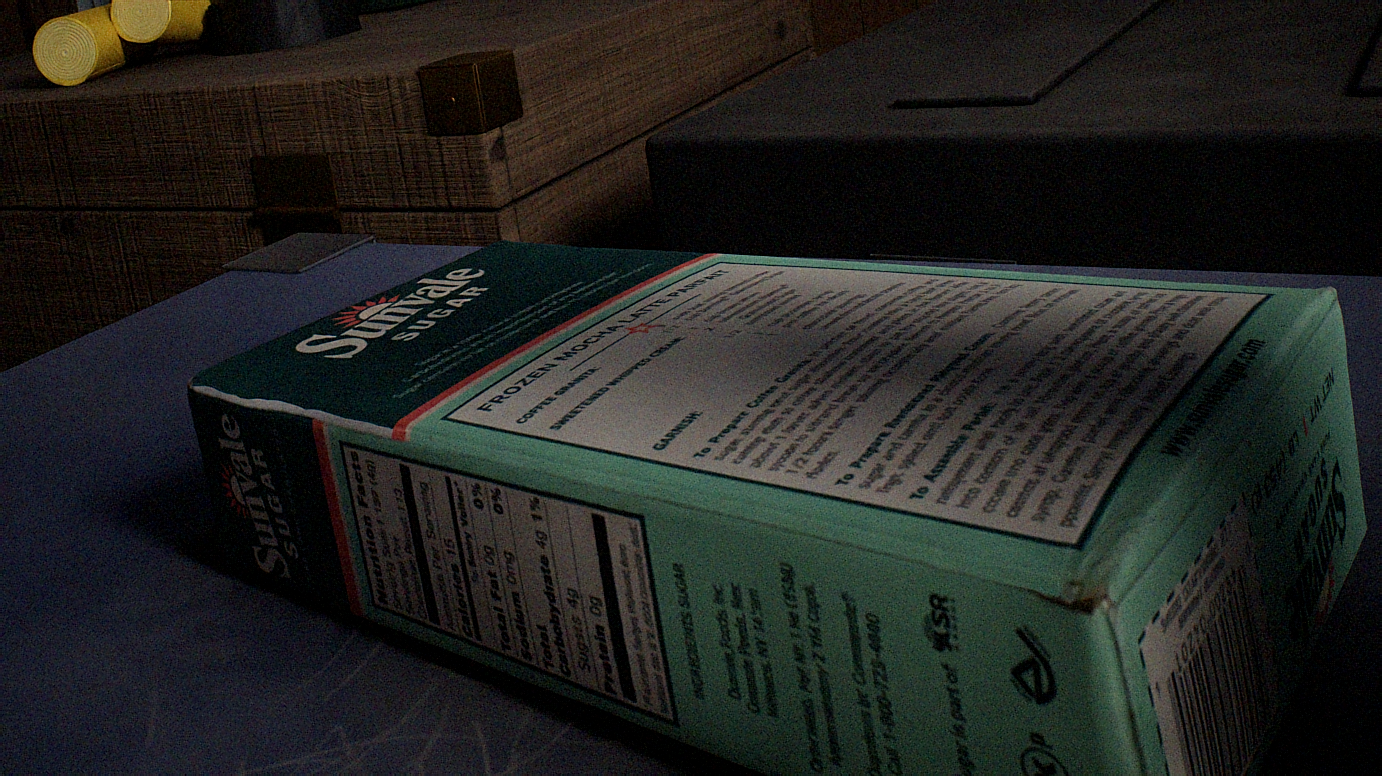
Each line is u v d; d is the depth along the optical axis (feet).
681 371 0.652
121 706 0.700
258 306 1.409
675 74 3.159
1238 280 1.034
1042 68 2.227
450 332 0.811
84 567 0.868
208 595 0.804
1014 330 0.617
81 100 3.141
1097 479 0.472
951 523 0.475
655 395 0.632
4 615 0.821
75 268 3.283
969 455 0.510
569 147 2.737
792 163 2.133
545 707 0.640
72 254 3.278
